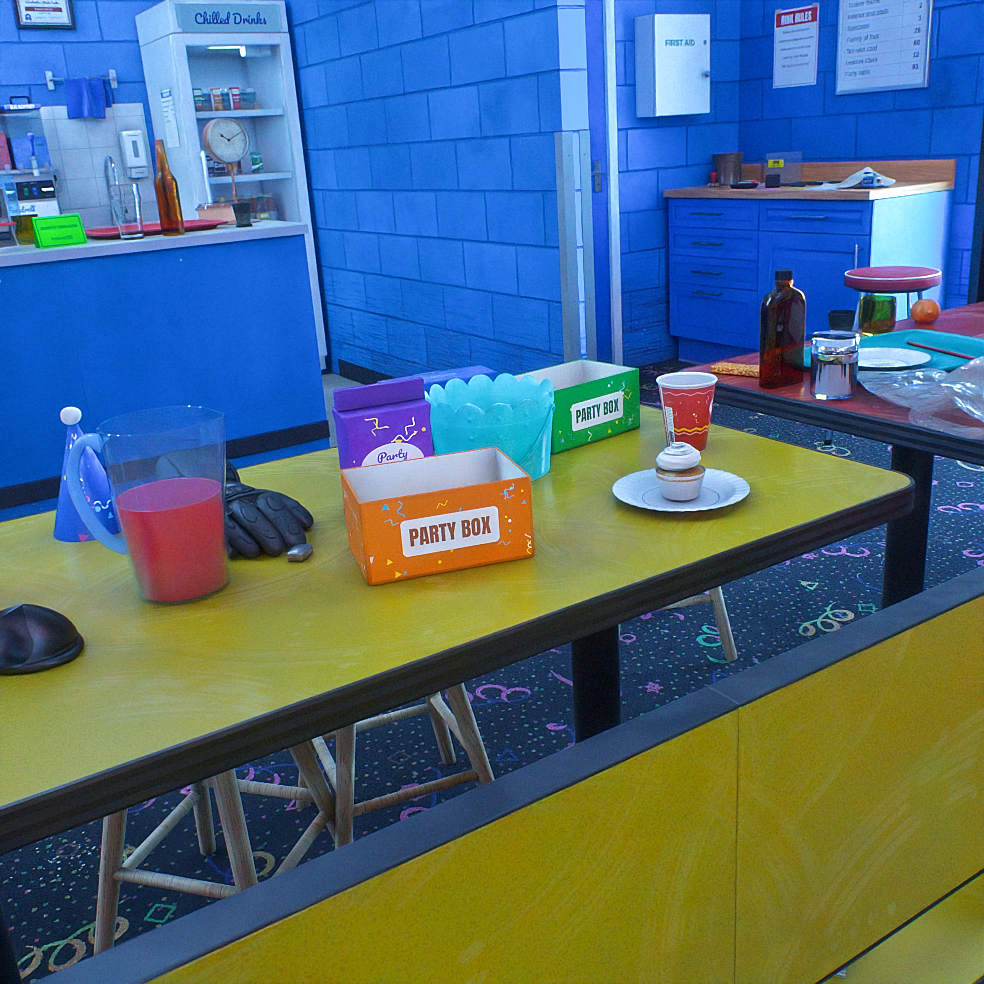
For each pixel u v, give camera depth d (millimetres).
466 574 1163
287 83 5295
